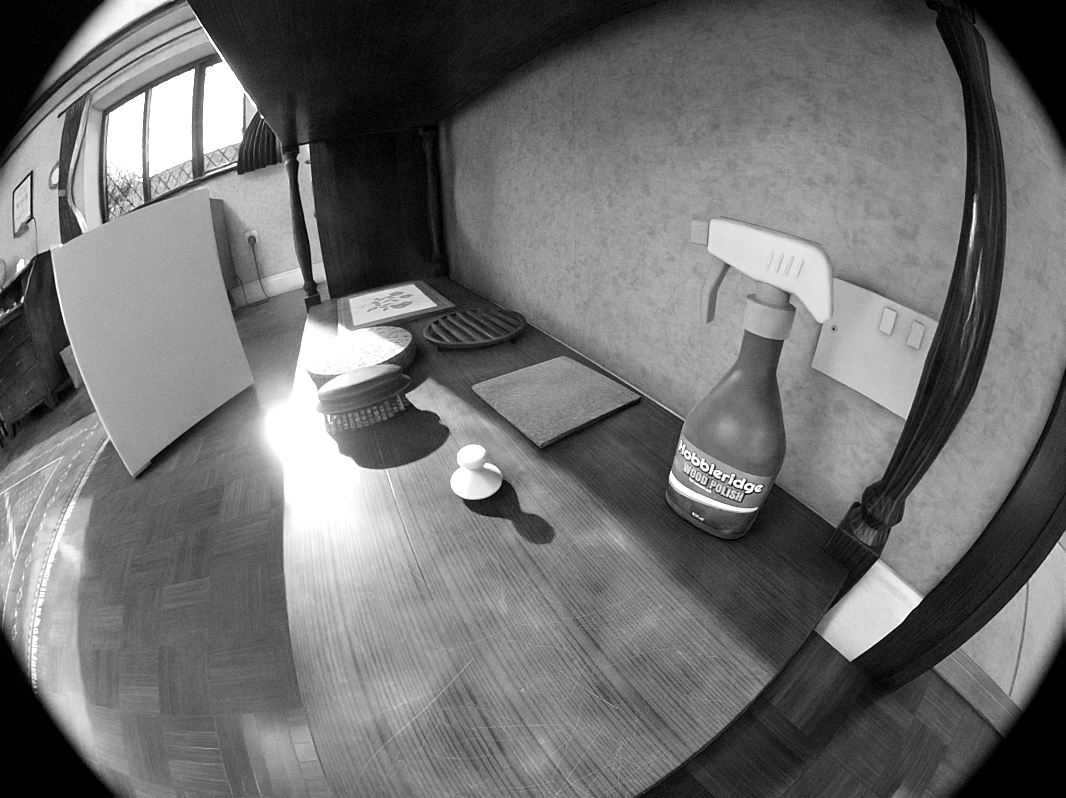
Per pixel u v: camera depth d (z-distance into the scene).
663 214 0.381
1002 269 0.067
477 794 0.104
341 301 0.861
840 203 0.201
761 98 0.215
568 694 0.161
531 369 0.488
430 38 0.291
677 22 0.233
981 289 0.083
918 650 0.150
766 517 0.262
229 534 0.420
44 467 0.380
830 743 0.153
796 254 0.153
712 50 0.225
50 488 0.329
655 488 0.305
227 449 0.605
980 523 0.119
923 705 0.117
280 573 0.380
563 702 0.156
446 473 0.330
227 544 0.403
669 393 0.466
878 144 0.145
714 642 0.178
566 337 0.656
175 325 0.571
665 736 0.130
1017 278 0.071
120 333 0.421
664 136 0.332
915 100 0.091
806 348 0.278
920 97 0.085
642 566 0.238
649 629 0.194
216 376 0.714
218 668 0.232
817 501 0.294
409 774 0.111
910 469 0.152
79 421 0.658
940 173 0.106
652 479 0.315
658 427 0.382
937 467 0.168
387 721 0.139
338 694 0.148
